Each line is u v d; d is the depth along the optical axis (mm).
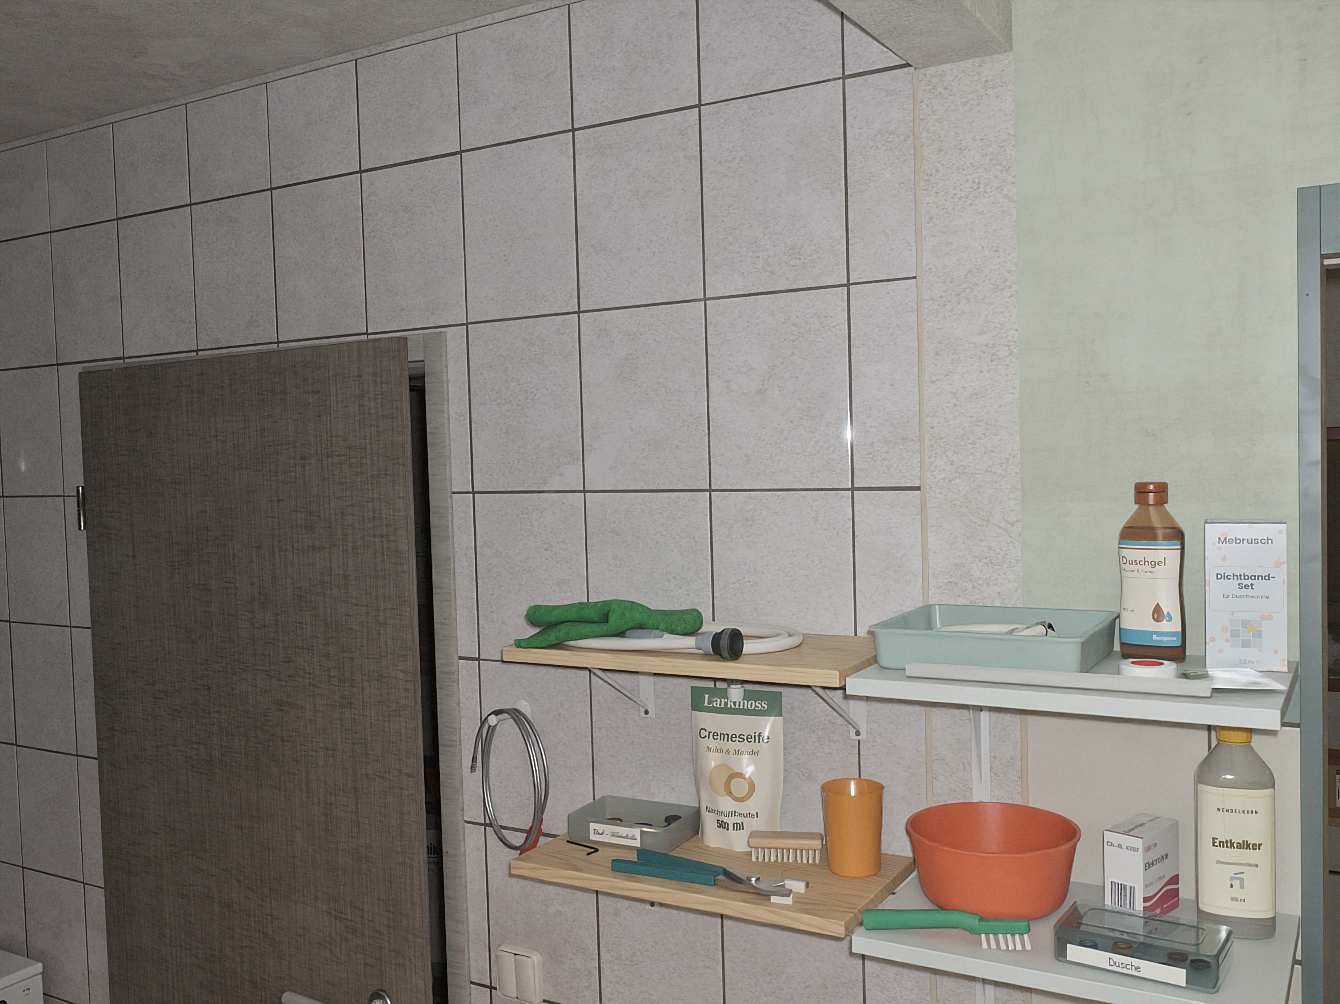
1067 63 1347
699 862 1453
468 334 1803
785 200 1530
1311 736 1256
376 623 1817
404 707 1792
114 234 2210
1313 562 1247
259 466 1955
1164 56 1296
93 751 2325
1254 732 1287
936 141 1427
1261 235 1258
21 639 2426
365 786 1850
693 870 1426
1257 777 1248
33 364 2357
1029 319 1383
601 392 1687
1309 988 1270
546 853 1538
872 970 1525
